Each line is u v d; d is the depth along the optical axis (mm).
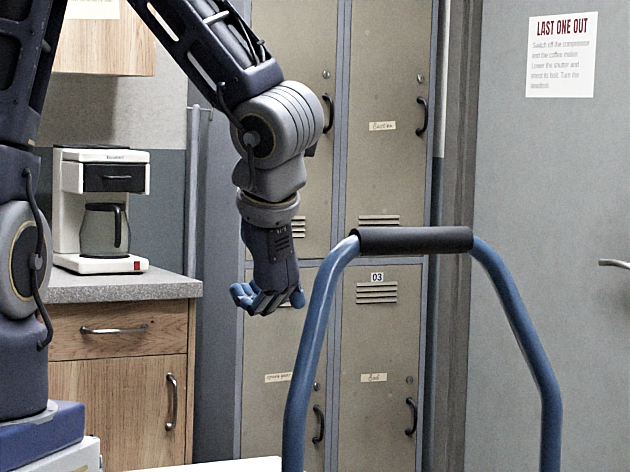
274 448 3832
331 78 3809
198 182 3965
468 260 3960
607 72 3433
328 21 3789
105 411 3429
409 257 3978
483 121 3906
